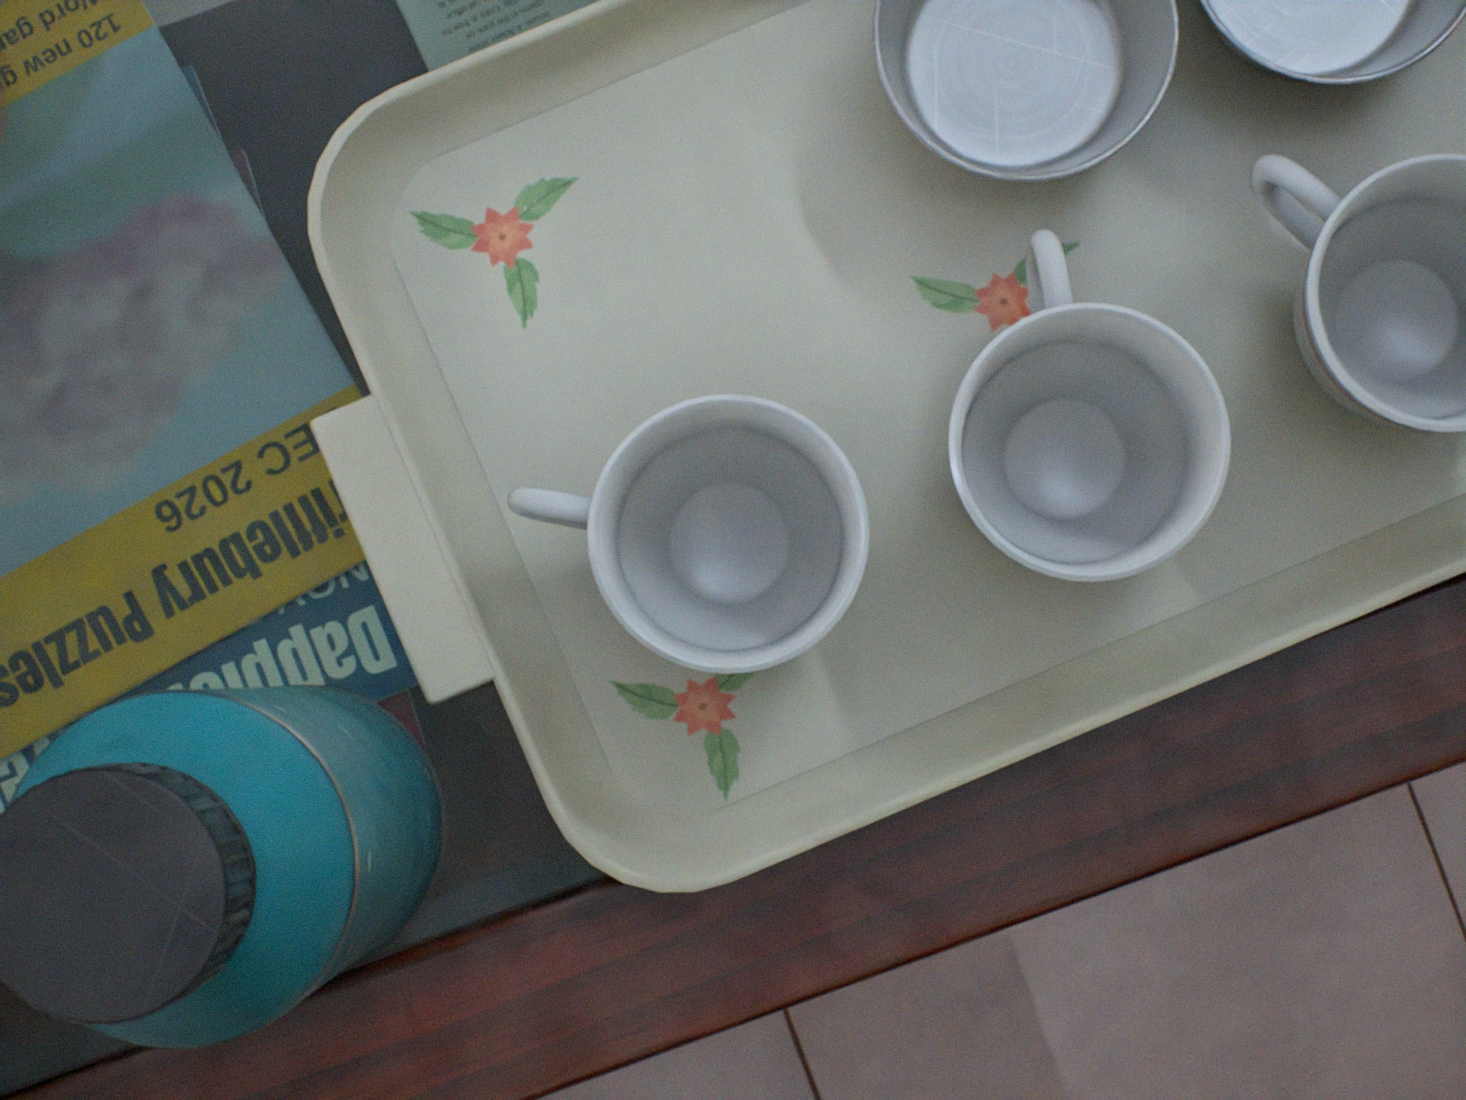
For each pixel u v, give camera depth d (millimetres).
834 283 773
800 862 772
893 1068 1207
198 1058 771
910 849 772
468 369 773
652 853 761
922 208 774
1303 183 717
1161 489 752
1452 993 1206
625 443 710
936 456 771
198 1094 771
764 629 753
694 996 771
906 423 772
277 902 570
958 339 772
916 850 772
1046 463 768
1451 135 774
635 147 775
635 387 773
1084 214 773
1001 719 766
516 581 770
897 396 772
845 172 774
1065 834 772
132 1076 771
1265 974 1207
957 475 709
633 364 773
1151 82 745
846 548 732
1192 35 775
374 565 754
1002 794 772
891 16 751
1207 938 1208
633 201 775
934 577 770
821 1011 1208
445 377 773
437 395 772
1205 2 735
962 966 1208
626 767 769
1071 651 769
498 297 774
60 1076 774
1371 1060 1205
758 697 769
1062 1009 1207
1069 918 1209
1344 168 773
